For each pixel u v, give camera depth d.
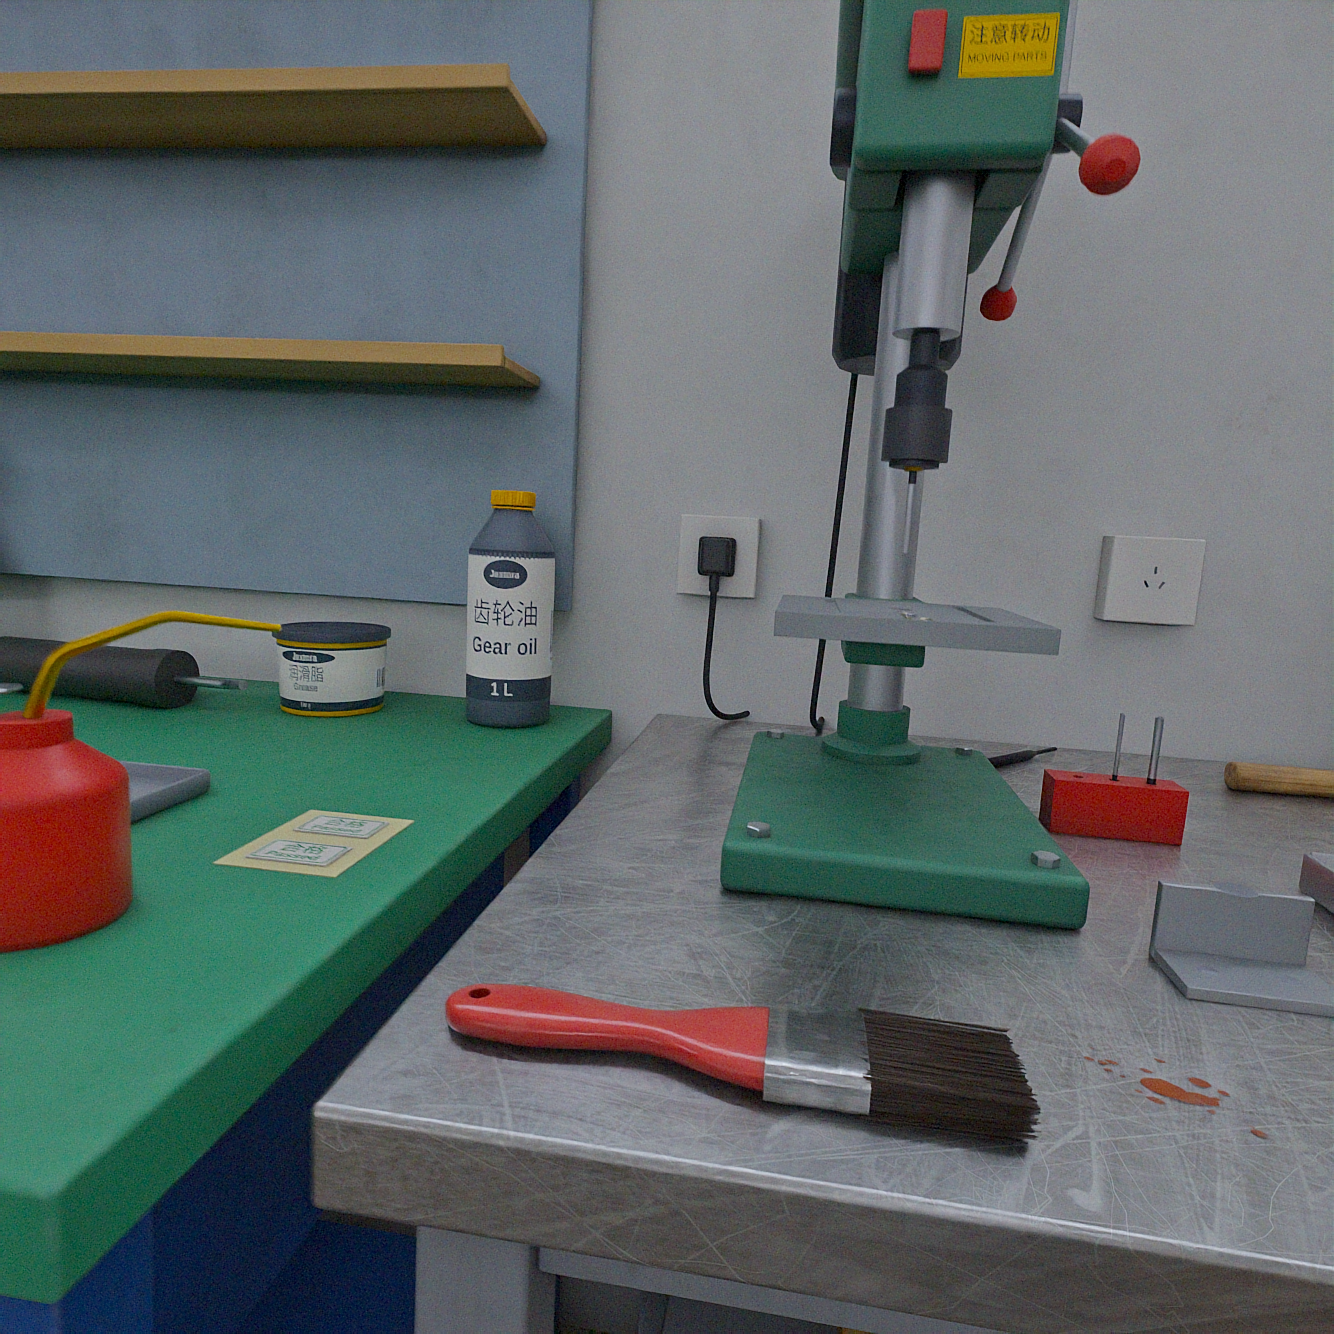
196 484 1.009
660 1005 0.376
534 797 0.713
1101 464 0.898
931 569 0.938
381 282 0.943
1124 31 0.845
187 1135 0.318
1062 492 0.908
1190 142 0.848
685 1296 0.331
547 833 0.948
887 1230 0.274
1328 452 0.865
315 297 0.957
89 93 0.844
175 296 0.982
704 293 0.936
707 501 0.965
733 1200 0.281
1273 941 0.436
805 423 0.938
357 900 0.463
